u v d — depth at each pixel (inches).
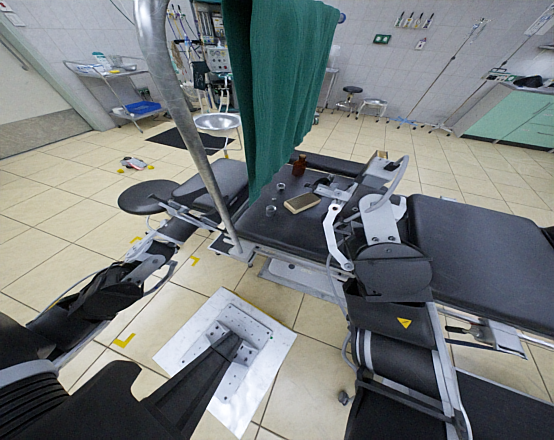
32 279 43.83
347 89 123.18
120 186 69.02
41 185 67.07
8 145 76.94
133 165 75.23
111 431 4.35
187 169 79.09
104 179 71.42
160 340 36.91
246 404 20.54
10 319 6.40
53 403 4.42
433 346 6.48
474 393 29.14
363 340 7.70
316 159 35.14
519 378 35.75
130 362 6.85
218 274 47.14
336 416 30.95
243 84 9.04
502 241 22.88
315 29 11.36
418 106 129.08
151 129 104.91
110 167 77.12
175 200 12.99
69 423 4.03
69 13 72.70
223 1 6.08
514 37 91.44
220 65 90.36
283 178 29.70
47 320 9.70
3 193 63.21
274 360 23.36
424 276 6.22
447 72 109.79
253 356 23.11
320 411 31.25
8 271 44.85
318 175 30.87
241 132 108.81
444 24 95.02
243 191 28.46
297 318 41.01
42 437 3.57
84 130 97.18
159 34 4.21
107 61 84.01
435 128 121.18
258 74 7.89
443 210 26.36
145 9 3.88
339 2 100.22
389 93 128.11
